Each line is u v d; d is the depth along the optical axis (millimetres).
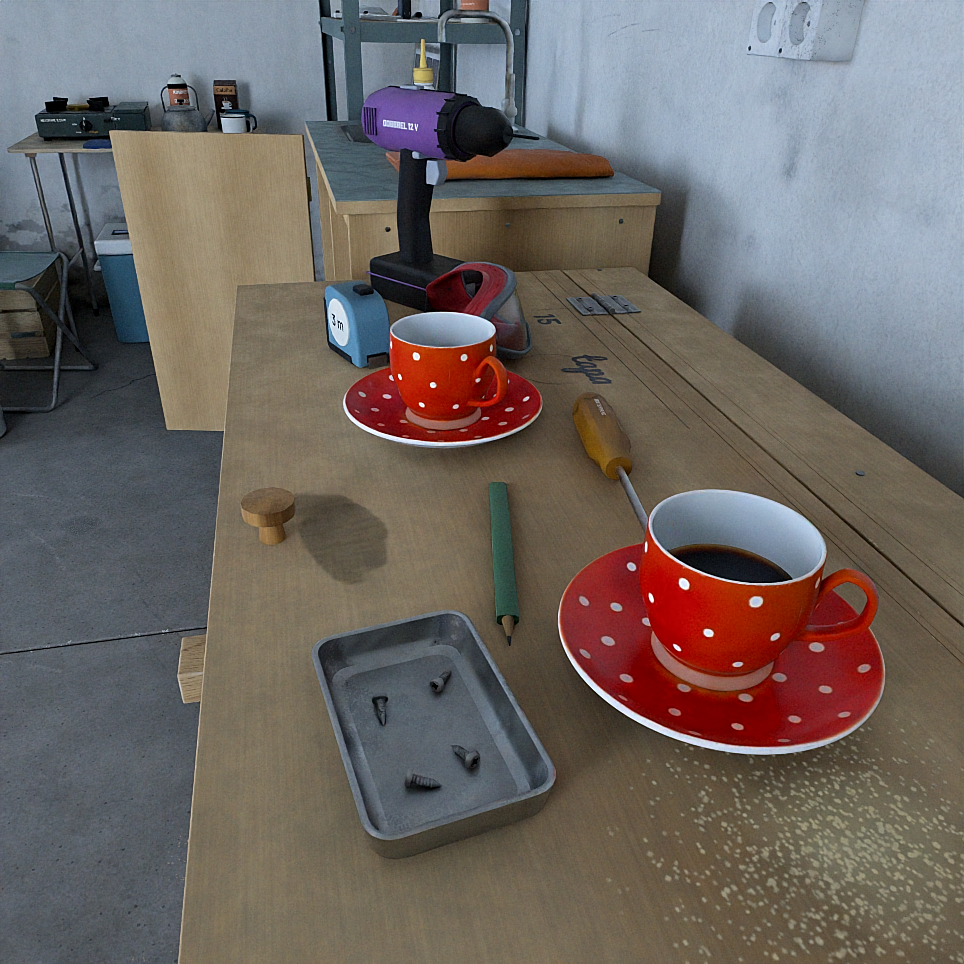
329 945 287
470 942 289
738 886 309
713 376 745
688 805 340
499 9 2073
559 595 461
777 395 711
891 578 481
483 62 2277
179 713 1467
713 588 347
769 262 1023
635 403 690
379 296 741
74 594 1756
